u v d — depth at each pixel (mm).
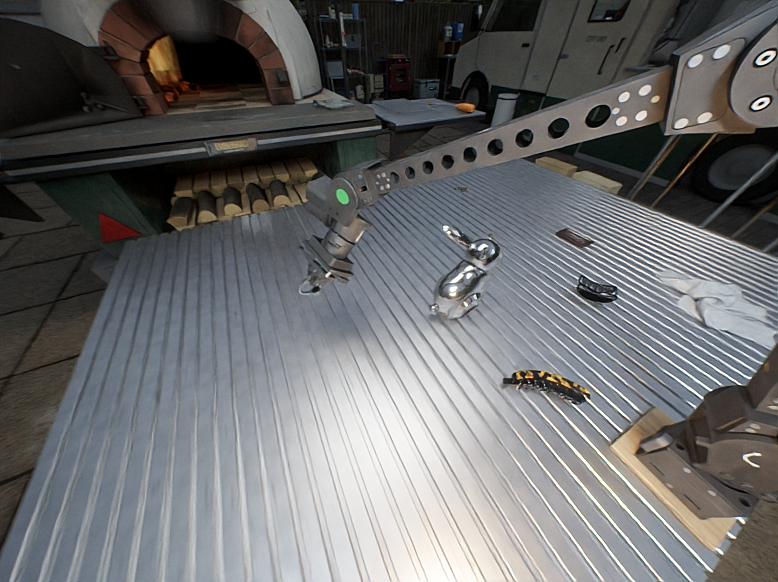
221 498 374
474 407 472
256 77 1825
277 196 1337
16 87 786
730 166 2473
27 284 1771
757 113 146
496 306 640
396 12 5624
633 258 778
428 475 403
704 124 164
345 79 1545
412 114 1444
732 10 3308
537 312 634
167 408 465
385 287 690
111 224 1063
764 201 2512
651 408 458
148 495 376
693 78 156
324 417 453
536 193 1102
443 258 779
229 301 653
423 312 626
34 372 1305
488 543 349
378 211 1008
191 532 353
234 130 989
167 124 959
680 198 2705
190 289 684
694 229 895
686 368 520
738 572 816
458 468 399
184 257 784
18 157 799
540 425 444
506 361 531
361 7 5323
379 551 335
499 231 887
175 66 1635
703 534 339
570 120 209
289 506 368
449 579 326
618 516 359
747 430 270
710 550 335
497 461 406
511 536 353
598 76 3115
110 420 451
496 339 570
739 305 624
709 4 3273
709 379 509
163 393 484
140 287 690
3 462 1029
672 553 333
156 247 837
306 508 366
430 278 714
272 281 706
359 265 769
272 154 1658
